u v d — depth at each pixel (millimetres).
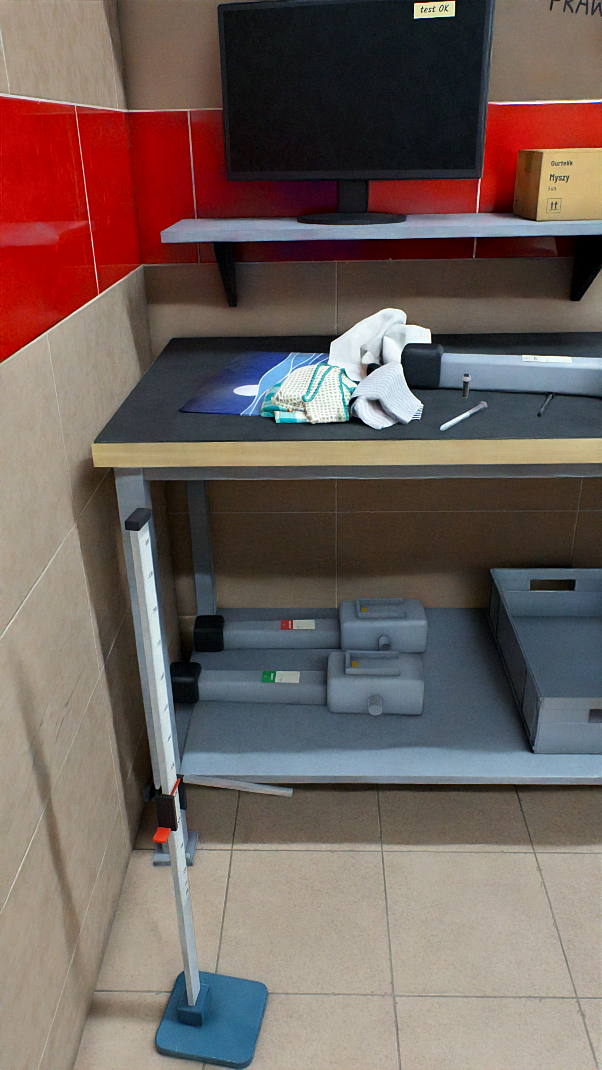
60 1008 1206
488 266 1758
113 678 1514
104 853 1447
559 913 1498
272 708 1722
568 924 1477
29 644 1088
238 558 2090
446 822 1702
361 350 1555
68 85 1267
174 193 1713
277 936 1467
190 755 1596
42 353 1145
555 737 1558
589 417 1261
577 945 1438
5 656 1007
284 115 1534
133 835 1662
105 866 1453
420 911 1508
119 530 1564
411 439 1191
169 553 2058
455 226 1480
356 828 1692
